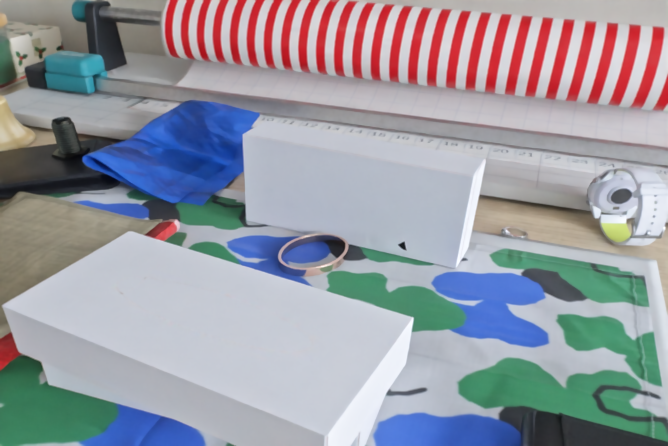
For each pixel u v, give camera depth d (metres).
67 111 0.728
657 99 0.648
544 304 0.453
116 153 0.591
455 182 0.451
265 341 0.301
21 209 0.536
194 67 0.854
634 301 0.459
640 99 0.654
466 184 0.449
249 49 0.753
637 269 0.499
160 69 0.895
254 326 0.311
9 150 0.634
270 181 0.516
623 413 0.360
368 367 0.287
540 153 0.657
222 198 0.587
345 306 0.327
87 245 0.483
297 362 0.289
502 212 0.580
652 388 0.379
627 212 0.553
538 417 0.331
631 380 0.385
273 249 0.509
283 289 0.339
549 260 0.506
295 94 0.800
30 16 1.045
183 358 0.289
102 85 0.778
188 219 0.549
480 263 0.499
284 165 0.502
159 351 0.293
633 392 0.375
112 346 0.296
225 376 0.280
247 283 0.343
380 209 0.489
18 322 0.322
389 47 0.701
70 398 0.358
